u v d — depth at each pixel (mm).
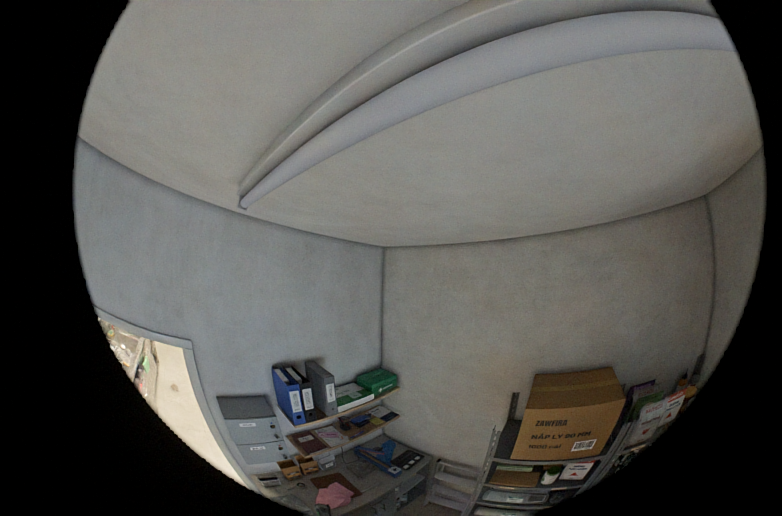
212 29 87
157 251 403
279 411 567
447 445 744
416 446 830
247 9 87
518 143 275
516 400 737
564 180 383
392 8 115
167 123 176
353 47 147
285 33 121
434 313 1272
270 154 259
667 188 384
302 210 676
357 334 1264
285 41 129
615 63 120
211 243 676
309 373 818
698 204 452
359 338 1266
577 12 74
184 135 220
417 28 127
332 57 154
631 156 263
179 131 206
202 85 142
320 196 520
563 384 562
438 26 112
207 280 605
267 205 645
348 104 175
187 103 158
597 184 392
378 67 138
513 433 533
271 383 644
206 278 604
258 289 829
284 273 985
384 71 142
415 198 511
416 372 1160
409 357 1238
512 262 1115
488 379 900
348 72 169
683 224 516
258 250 891
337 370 1026
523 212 620
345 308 1257
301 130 208
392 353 1321
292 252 1062
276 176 250
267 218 891
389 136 275
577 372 619
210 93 158
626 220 781
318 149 187
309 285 1095
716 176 229
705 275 302
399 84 132
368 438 889
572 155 290
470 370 985
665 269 536
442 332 1190
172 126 188
